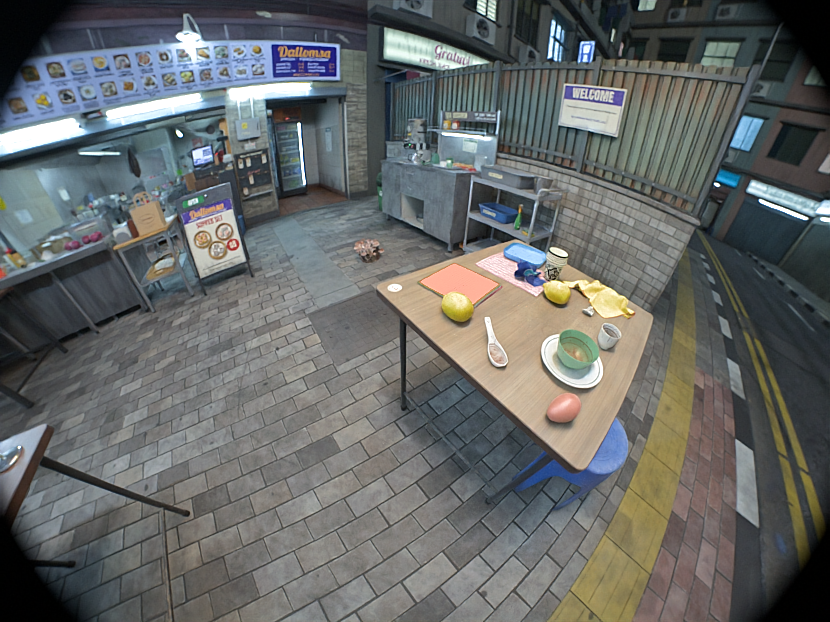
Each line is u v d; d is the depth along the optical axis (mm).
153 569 446
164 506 553
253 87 2381
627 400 1250
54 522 402
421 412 1069
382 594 574
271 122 3784
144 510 599
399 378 1429
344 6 2294
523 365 566
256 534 678
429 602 555
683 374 1364
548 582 576
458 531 784
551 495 874
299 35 2288
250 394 1238
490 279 850
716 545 500
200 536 603
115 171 3450
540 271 933
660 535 612
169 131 4133
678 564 499
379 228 3251
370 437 1129
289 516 772
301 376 1386
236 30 1800
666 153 1169
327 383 1364
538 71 1612
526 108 1913
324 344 1601
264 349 1522
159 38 1347
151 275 1608
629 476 873
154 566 455
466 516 834
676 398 1206
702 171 1003
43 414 727
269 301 1942
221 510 716
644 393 1274
